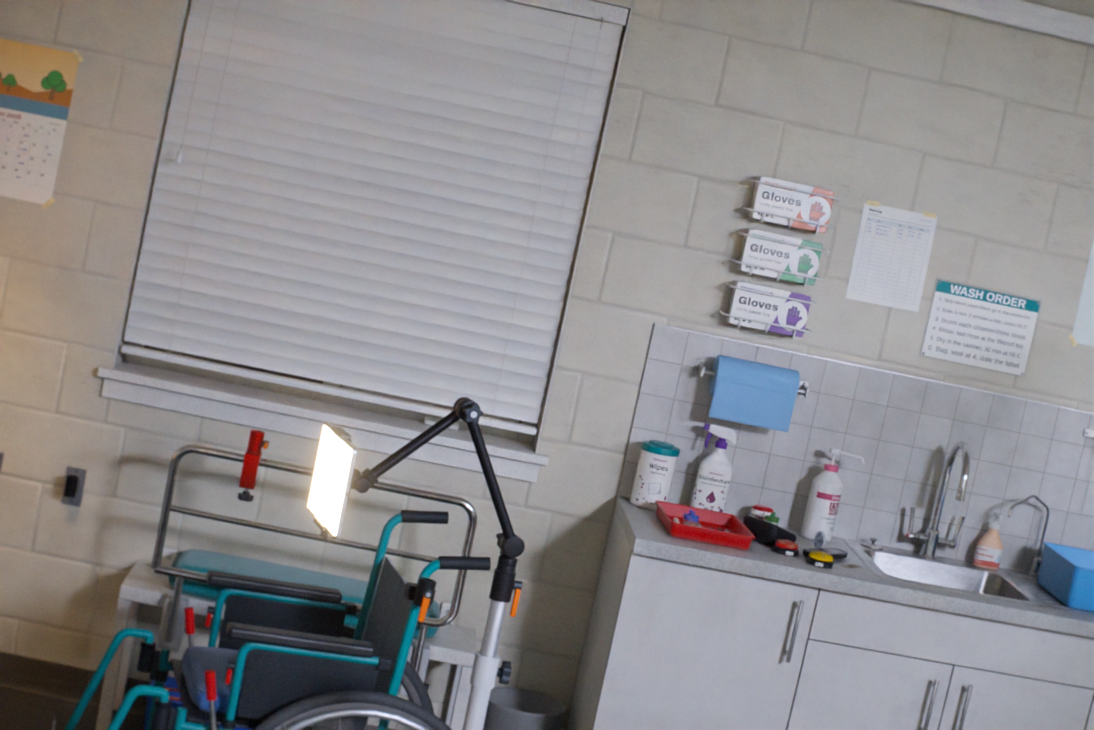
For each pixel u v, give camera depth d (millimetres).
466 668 5667
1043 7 5877
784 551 5540
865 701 5484
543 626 5972
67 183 5711
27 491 5788
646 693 5423
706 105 5866
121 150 5717
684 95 5854
